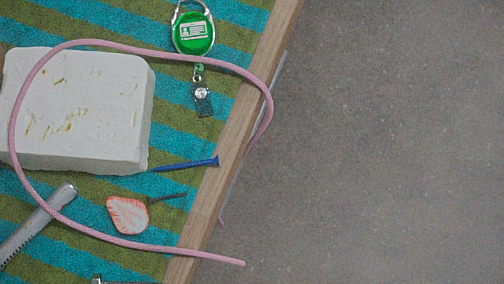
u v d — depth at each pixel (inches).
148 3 39.48
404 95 74.07
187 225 38.07
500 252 71.77
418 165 73.13
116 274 37.69
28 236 37.54
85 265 37.80
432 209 72.53
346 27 75.16
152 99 38.64
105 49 39.23
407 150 73.36
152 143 38.50
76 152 37.10
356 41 74.94
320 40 75.07
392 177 73.06
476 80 74.03
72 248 37.94
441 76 74.20
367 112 73.97
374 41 74.88
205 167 38.25
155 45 39.17
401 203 72.71
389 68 74.47
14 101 37.54
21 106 37.49
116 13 39.47
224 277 72.35
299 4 39.96
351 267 72.07
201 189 38.28
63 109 37.41
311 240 72.54
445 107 73.78
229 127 38.65
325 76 74.58
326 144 73.70
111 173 38.16
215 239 72.86
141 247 37.61
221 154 38.48
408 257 72.01
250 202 73.21
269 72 39.06
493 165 72.88
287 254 72.44
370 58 74.67
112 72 37.56
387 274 71.87
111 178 38.34
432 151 73.26
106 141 37.12
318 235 72.58
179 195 38.01
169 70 38.97
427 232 72.26
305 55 74.92
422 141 73.42
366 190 72.98
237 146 38.53
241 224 72.96
